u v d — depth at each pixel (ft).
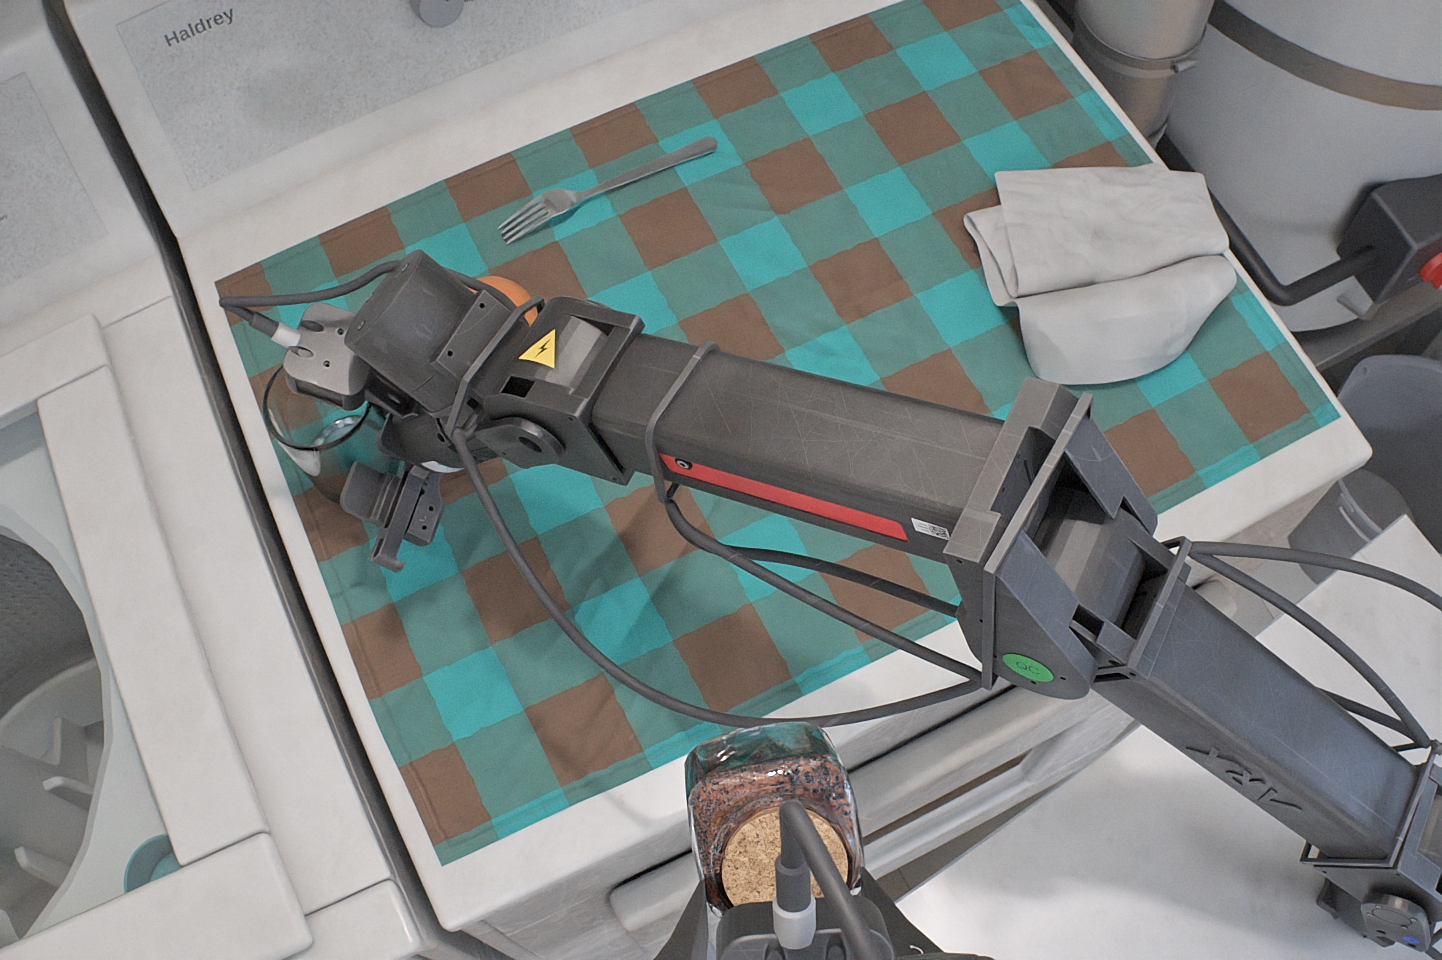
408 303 2.224
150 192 3.510
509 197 3.288
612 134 3.360
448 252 3.227
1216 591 3.305
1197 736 2.009
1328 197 4.274
